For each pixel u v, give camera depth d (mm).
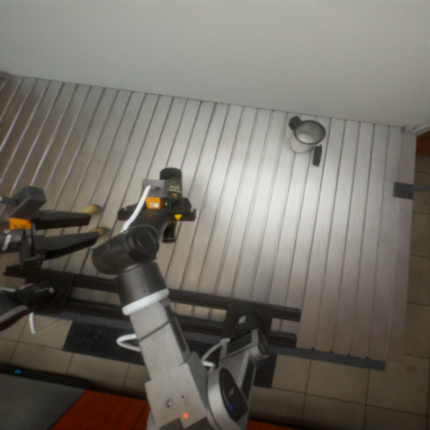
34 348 1358
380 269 722
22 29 584
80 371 1333
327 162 801
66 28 555
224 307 668
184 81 730
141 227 368
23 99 850
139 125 829
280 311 667
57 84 865
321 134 694
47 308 658
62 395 1174
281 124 833
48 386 1212
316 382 1327
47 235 740
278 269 721
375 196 775
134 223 395
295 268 722
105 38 571
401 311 696
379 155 808
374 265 726
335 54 510
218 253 730
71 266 719
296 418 1288
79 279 683
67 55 676
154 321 303
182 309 693
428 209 1559
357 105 723
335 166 798
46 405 1111
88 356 1350
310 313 693
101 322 686
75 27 546
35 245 334
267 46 516
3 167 790
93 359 1347
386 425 1283
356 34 447
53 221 404
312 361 1351
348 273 719
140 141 815
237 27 473
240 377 387
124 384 1320
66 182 788
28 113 837
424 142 1321
